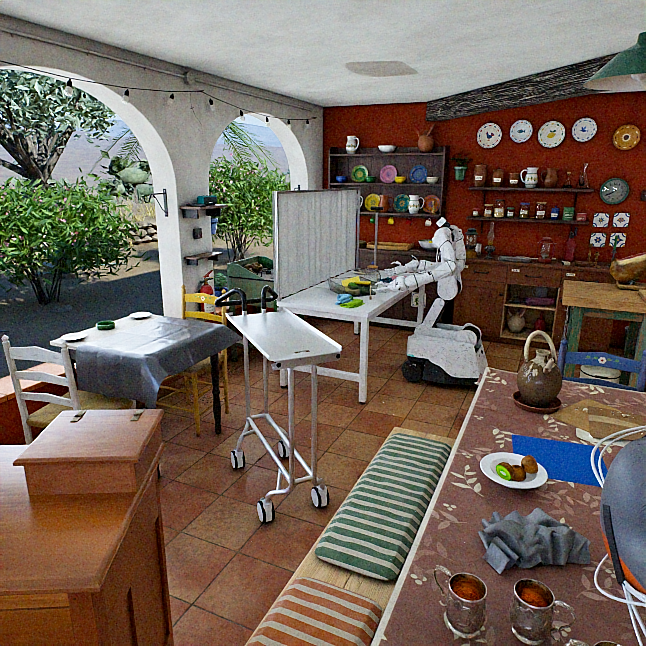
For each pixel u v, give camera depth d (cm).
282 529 247.2
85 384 279.4
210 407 343.5
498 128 510.2
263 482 284.8
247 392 296.5
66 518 101.9
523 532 128.5
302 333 249.7
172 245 392.1
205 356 297.1
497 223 535.1
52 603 89.8
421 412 370.7
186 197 388.8
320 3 230.5
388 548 165.3
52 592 85.8
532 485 148.0
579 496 150.2
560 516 141.2
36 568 88.9
